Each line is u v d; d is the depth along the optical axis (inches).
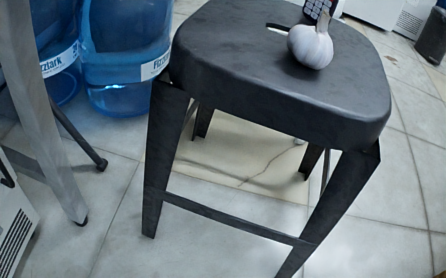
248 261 24.26
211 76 11.97
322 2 15.72
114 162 28.78
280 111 11.96
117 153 29.60
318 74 12.74
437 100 51.93
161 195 19.06
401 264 25.42
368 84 13.18
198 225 25.90
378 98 12.51
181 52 12.38
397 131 40.67
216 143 32.81
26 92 11.98
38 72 12.48
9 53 10.25
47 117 14.47
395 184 33.10
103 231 23.68
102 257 22.07
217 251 24.49
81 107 33.06
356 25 69.18
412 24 71.05
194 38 13.00
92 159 26.75
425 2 64.43
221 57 12.22
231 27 14.37
